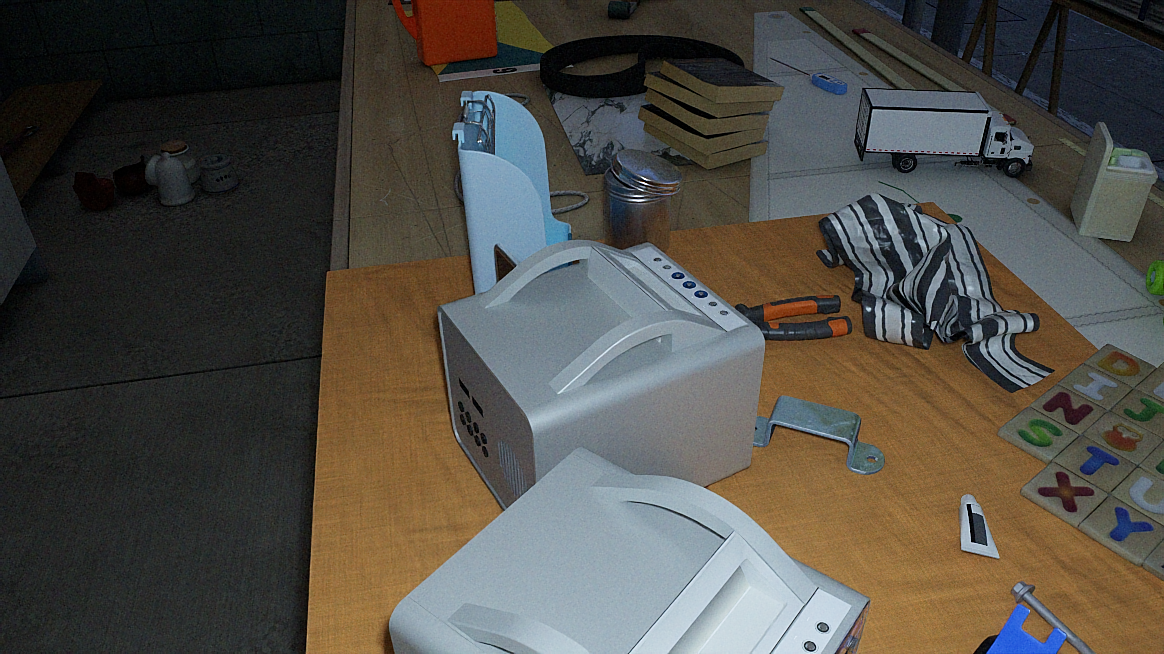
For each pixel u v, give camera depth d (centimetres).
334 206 126.1
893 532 75.0
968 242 107.1
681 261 111.7
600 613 49.1
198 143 345.9
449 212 123.8
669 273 78.0
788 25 192.6
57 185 317.8
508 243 94.7
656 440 70.2
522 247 95.0
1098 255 111.9
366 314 103.1
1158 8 244.3
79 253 276.9
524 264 74.9
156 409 214.1
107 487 192.6
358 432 86.4
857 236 101.1
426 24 168.4
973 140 127.4
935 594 69.7
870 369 93.3
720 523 50.7
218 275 264.5
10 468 197.6
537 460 64.4
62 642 159.9
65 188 315.6
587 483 57.3
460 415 79.5
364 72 171.8
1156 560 70.7
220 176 306.0
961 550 73.2
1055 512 75.7
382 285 108.1
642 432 68.8
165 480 194.2
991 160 130.1
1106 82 388.7
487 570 51.6
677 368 67.7
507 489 73.8
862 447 83.0
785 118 149.6
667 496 52.6
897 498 78.2
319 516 77.5
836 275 108.5
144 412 213.2
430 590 50.5
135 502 188.8
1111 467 79.6
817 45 181.2
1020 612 59.5
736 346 69.9
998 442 83.8
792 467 81.6
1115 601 68.6
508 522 54.7
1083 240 115.0
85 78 379.1
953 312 93.9
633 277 72.7
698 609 46.5
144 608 166.2
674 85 136.1
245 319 245.2
